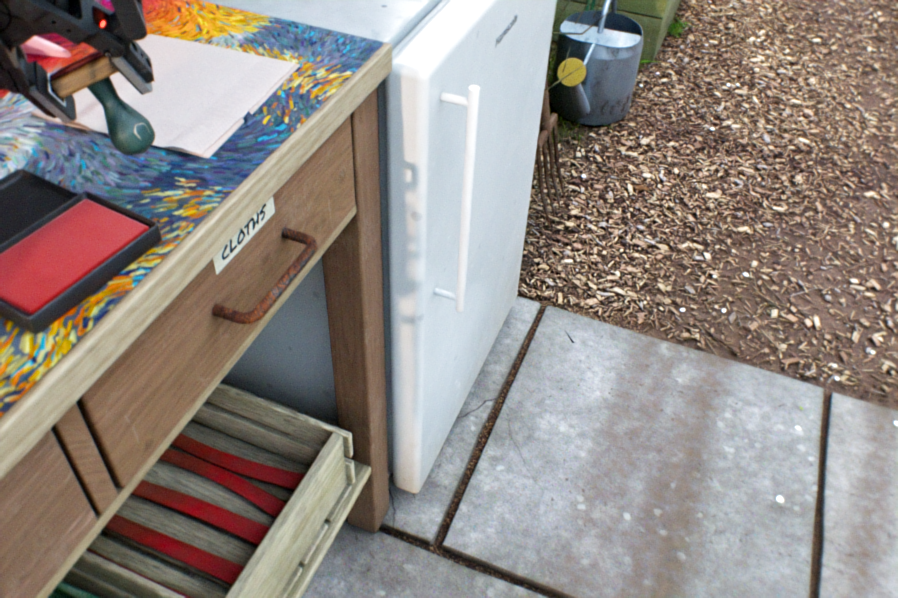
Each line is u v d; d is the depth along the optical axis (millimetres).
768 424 1569
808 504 1442
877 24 2940
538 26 1217
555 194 2113
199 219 580
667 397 1611
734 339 1746
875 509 1438
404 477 1353
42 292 500
